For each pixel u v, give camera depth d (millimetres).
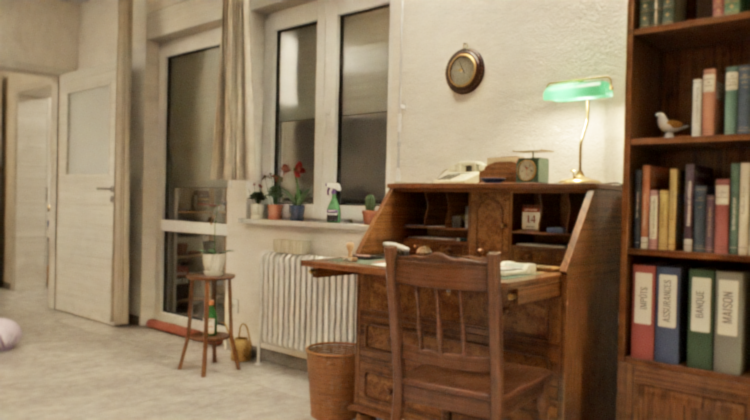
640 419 2172
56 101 5648
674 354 2131
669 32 2167
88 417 2901
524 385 1935
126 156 4794
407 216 3043
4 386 3341
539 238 2770
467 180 2795
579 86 2402
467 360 1836
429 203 2969
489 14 2974
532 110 2828
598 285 2386
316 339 3535
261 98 4220
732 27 2091
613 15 2597
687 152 2373
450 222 2893
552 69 2768
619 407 2211
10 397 3162
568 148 2718
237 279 4202
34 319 5160
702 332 2074
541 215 2584
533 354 2262
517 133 2876
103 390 3310
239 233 4191
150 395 3244
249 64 3877
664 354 2149
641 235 2217
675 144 2169
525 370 2109
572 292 2219
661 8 2179
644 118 2316
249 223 4063
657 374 2130
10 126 6757
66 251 5495
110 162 4997
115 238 4837
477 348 2426
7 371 3625
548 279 2139
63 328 4836
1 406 3024
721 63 2301
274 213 3950
